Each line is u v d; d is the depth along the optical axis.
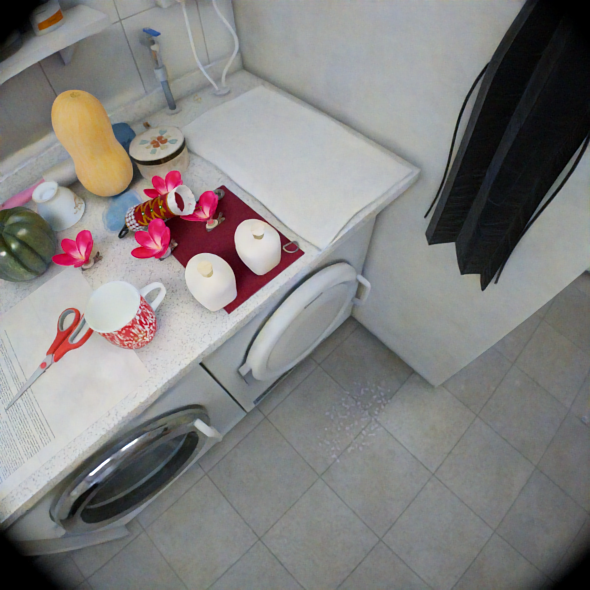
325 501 1.172
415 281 1.017
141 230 0.644
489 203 0.607
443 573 1.043
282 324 0.830
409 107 0.658
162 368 0.520
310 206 0.678
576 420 1.282
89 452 0.472
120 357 0.528
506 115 0.503
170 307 0.572
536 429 1.274
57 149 0.732
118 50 0.700
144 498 0.927
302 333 0.981
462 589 1.012
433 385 1.367
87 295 0.585
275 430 1.296
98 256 0.615
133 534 1.108
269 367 0.981
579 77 0.383
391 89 0.661
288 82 0.866
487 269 0.751
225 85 0.899
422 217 0.830
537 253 0.648
